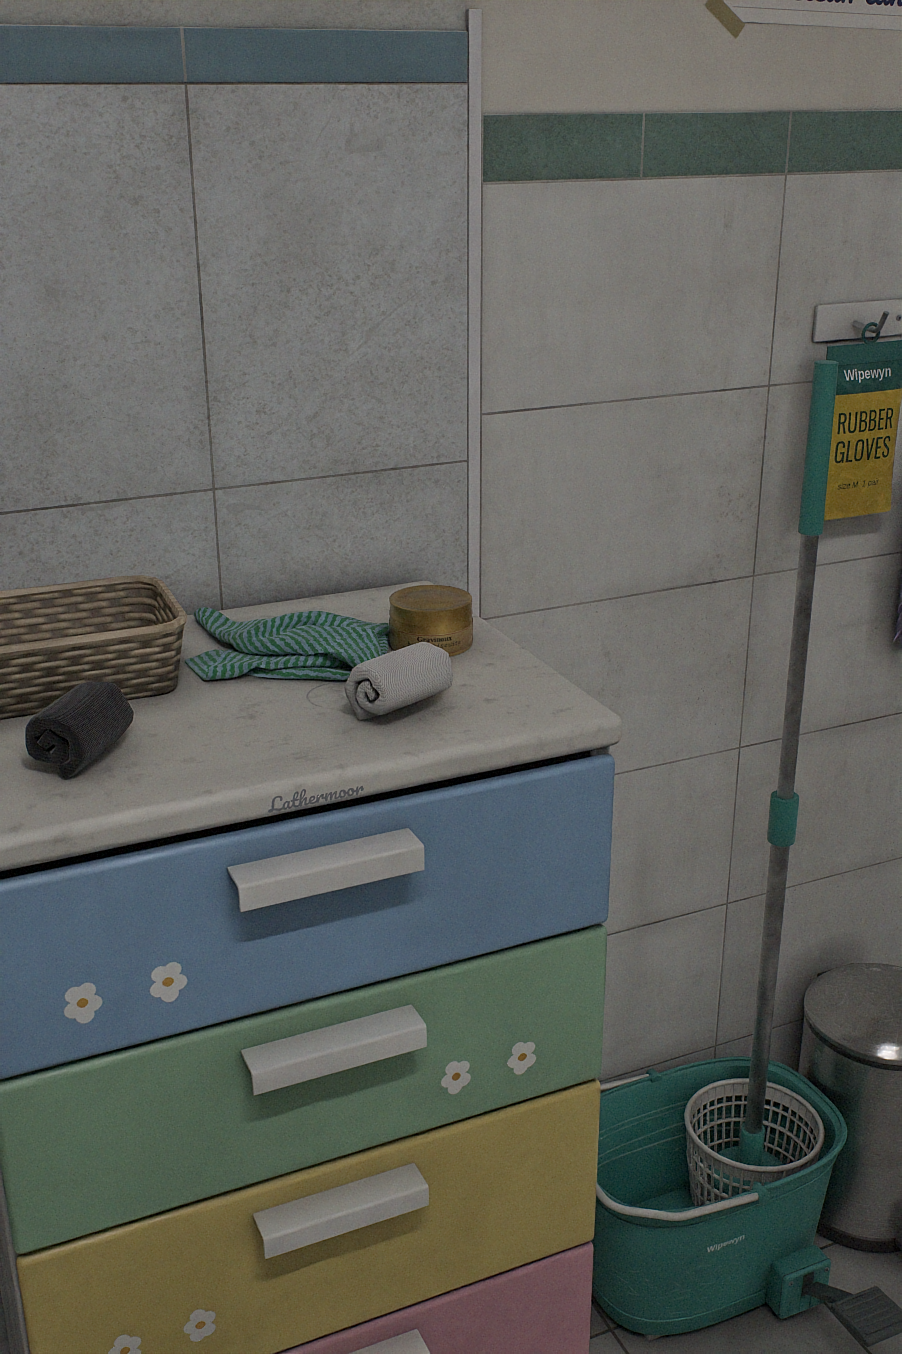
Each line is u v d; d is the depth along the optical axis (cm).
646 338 167.4
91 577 148.7
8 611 137.6
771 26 160.5
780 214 169.1
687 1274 188.6
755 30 159.8
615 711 184.7
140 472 147.0
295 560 157.7
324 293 148.6
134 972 114.6
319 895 119.4
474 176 151.0
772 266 171.2
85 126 133.5
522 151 153.0
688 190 162.9
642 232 162.4
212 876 114.5
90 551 147.7
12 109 130.4
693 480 177.2
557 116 153.3
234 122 138.9
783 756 178.3
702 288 168.2
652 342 167.9
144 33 132.8
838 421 177.6
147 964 114.8
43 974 111.2
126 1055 117.2
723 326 171.2
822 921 215.1
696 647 186.6
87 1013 114.0
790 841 181.8
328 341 150.6
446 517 163.7
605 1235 189.6
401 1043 124.3
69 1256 121.6
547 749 124.6
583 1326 152.9
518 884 128.0
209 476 150.3
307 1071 121.0
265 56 138.0
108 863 110.5
